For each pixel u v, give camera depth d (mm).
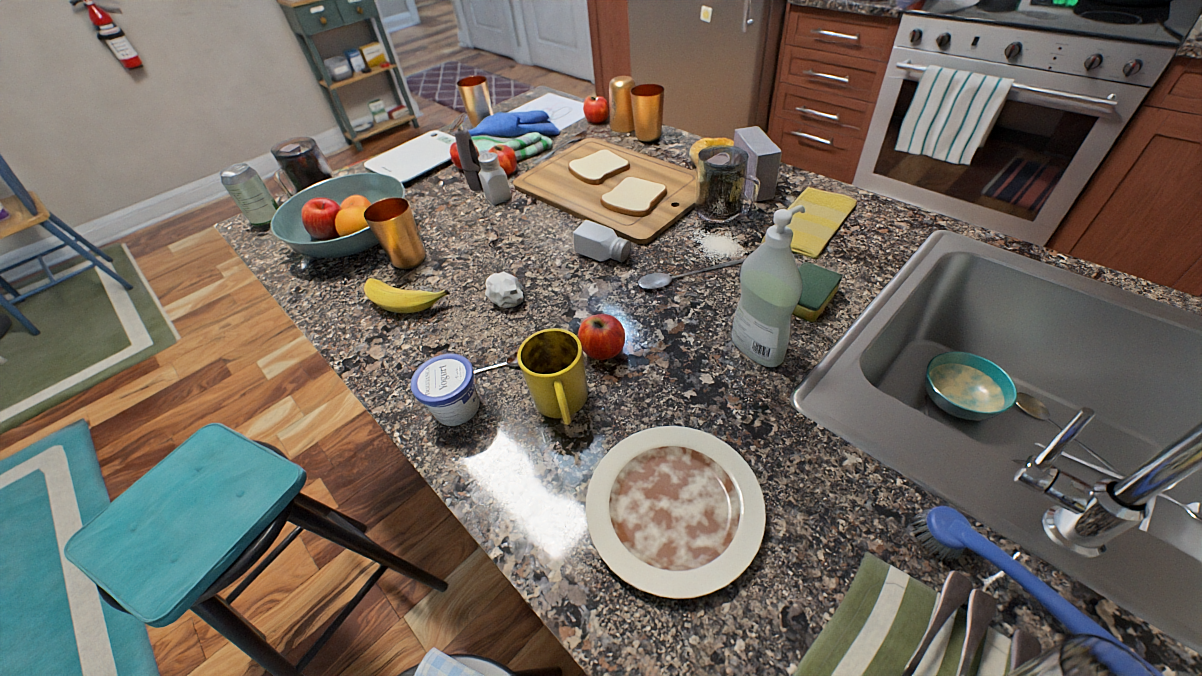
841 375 681
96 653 1354
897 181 2118
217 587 831
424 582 1324
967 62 1729
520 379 723
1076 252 1851
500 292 801
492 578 1413
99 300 2464
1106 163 1649
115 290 2512
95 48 2492
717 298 809
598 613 503
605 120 1313
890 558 518
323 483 1665
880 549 525
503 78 4199
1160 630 458
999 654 452
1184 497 731
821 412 642
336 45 3210
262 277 945
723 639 479
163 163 2879
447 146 1236
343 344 801
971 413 798
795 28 2095
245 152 3132
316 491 1646
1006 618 473
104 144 2672
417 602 1384
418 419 687
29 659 1356
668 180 1046
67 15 2382
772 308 628
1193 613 463
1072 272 788
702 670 463
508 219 1019
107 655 1348
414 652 1300
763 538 542
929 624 454
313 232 957
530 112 1243
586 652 480
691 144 1184
